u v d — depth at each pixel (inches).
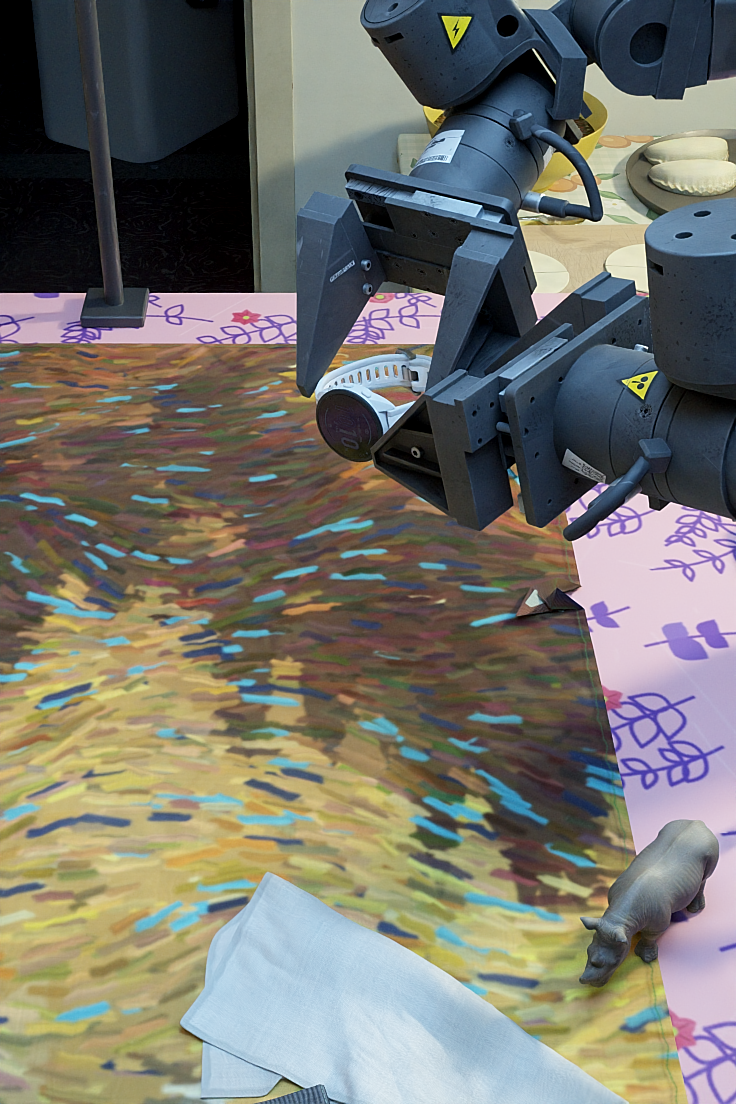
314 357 32.66
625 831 37.68
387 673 42.11
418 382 33.48
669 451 25.08
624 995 33.86
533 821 37.90
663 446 25.15
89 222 140.98
